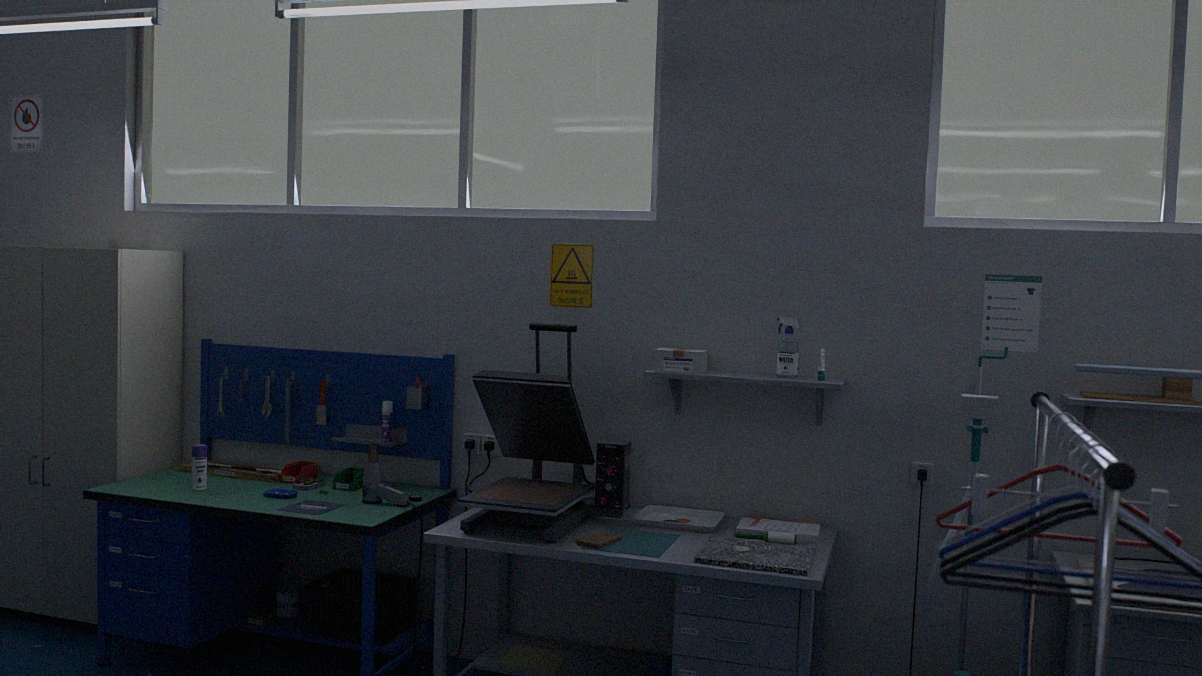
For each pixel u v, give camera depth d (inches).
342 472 185.98
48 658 181.14
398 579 187.52
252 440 199.30
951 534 148.77
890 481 165.84
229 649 189.41
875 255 164.76
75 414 191.19
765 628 143.59
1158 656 131.34
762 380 162.46
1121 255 154.11
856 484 167.45
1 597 199.04
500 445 170.55
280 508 168.07
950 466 162.98
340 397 193.04
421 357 187.66
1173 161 153.79
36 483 194.76
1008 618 161.50
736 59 169.69
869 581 167.61
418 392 184.60
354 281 192.70
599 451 166.02
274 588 195.96
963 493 162.60
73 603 193.71
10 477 196.73
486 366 185.66
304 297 196.05
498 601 187.32
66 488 192.74
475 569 188.36
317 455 196.97
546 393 156.94
